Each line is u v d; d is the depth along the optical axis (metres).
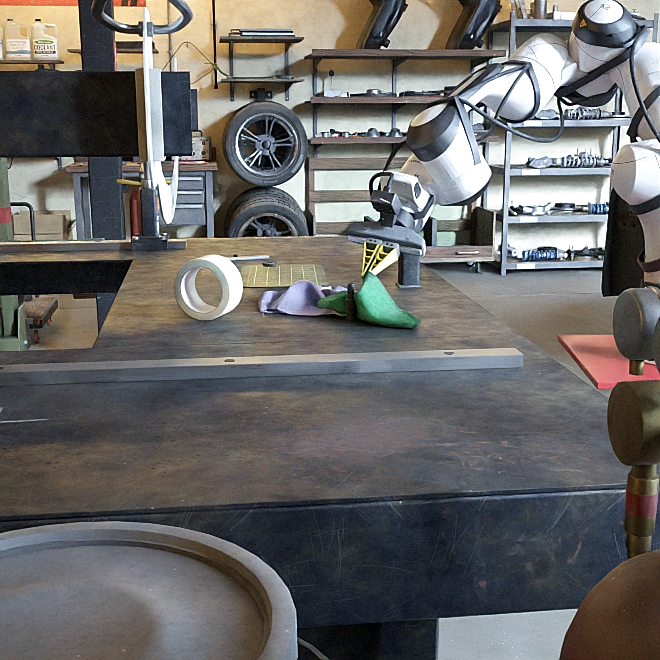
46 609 0.661
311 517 0.875
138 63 7.447
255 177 7.104
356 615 0.904
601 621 0.598
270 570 0.690
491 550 0.906
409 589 0.905
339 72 7.655
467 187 1.672
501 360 1.303
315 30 7.558
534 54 1.771
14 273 2.480
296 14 7.512
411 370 1.290
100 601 0.671
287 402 1.157
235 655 0.605
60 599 0.674
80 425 1.075
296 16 7.515
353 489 0.894
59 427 1.068
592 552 0.921
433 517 0.891
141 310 1.679
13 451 0.994
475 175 1.666
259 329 1.535
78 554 0.742
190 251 2.359
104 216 4.349
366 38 7.124
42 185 7.567
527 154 8.003
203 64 7.510
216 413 1.116
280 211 7.077
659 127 1.695
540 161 7.453
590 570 0.925
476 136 7.398
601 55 1.769
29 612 0.657
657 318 0.691
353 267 2.122
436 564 0.902
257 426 1.070
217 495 0.881
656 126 1.696
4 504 0.862
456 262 8.141
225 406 1.142
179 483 0.909
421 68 7.730
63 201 7.616
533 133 7.969
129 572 0.713
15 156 1.157
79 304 6.543
